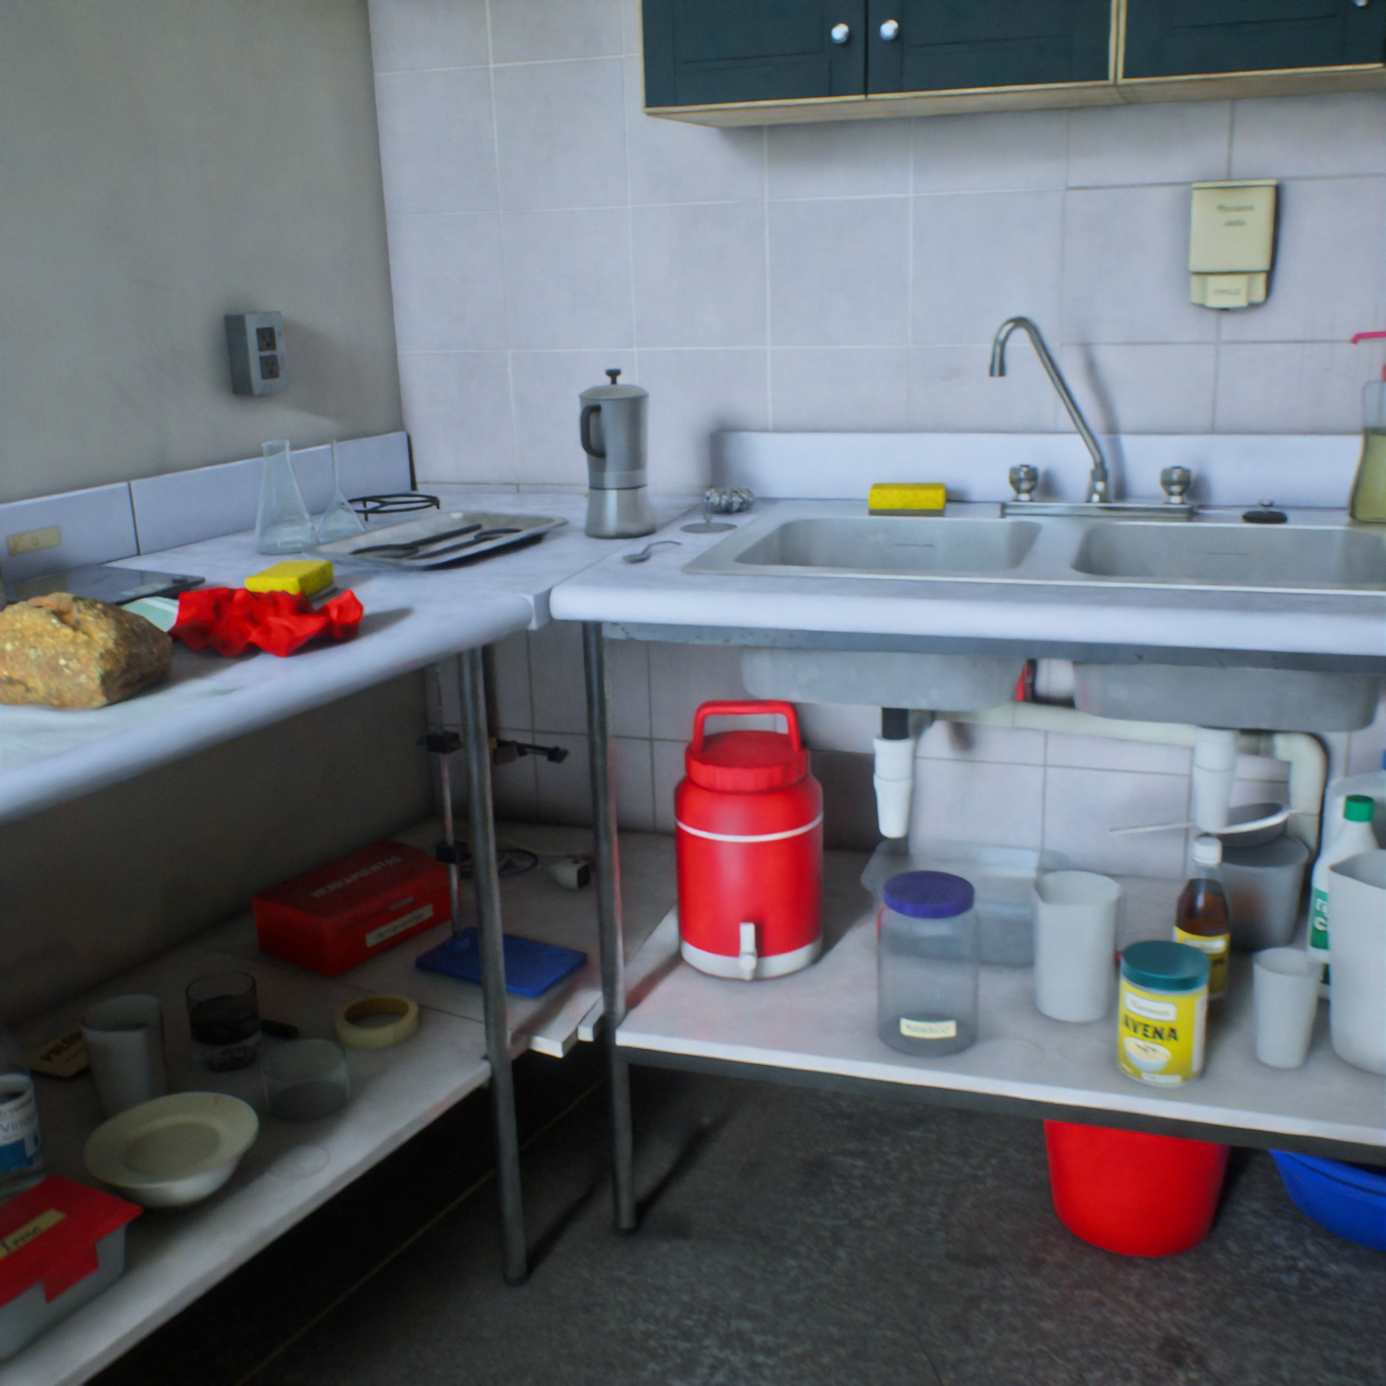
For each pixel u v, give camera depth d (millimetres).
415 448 2575
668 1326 1929
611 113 2320
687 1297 1981
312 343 2371
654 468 2457
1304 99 2038
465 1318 1957
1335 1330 1882
